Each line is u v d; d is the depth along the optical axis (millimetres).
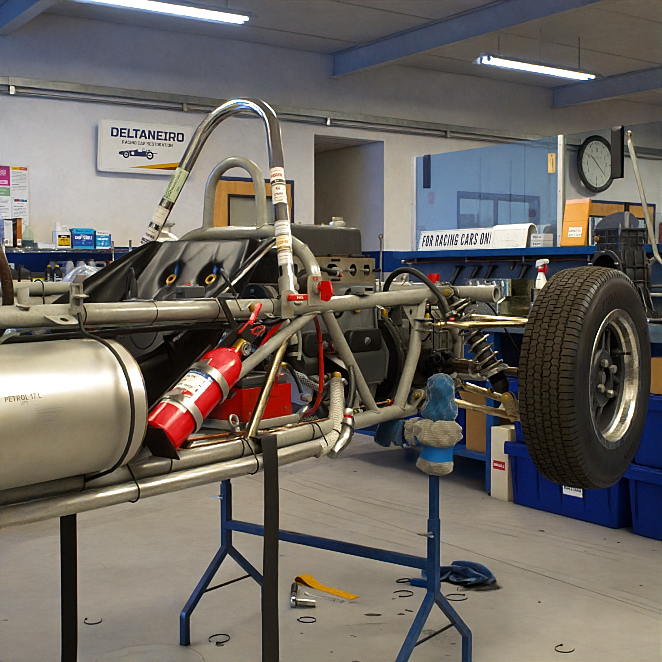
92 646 2835
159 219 2492
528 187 12863
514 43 10498
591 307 2455
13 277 8762
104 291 2389
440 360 2889
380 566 3628
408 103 11689
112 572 3549
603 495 4174
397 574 3530
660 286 4432
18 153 9140
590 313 2447
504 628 2983
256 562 3680
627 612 3116
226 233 2432
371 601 3237
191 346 2005
